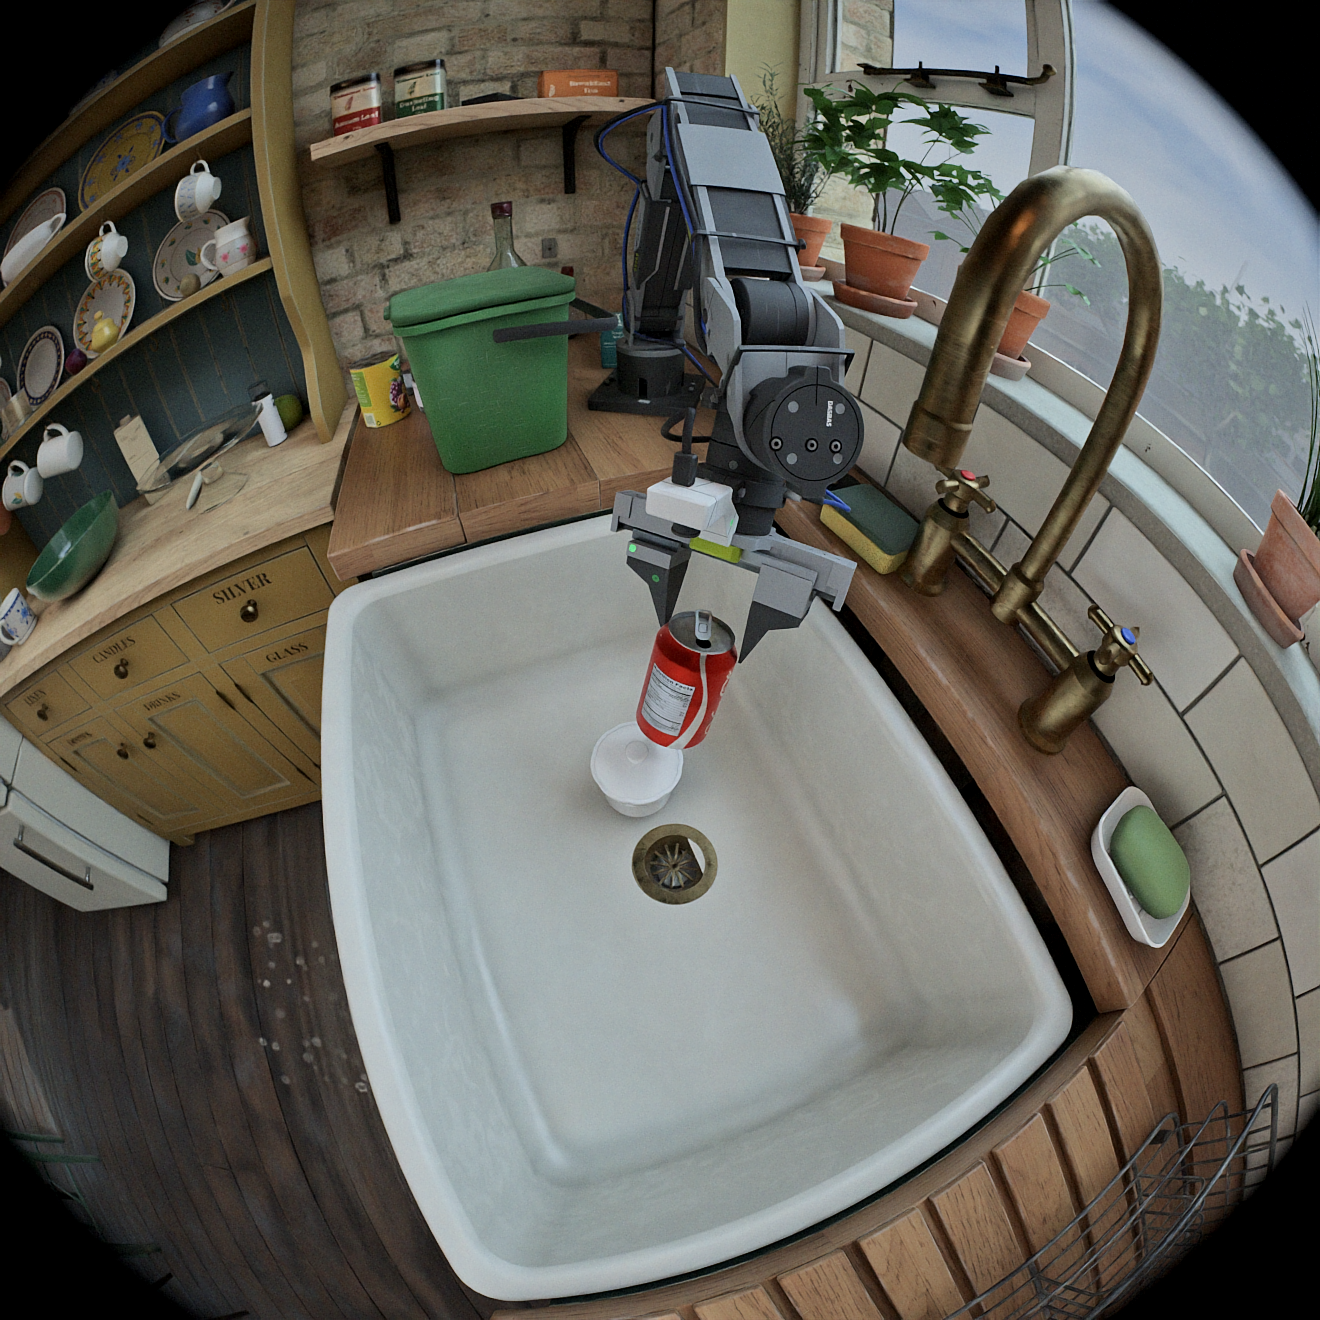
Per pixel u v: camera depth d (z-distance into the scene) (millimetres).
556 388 484
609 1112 343
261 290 553
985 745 320
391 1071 211
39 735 505
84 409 455
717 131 215
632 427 584
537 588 546
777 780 566
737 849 520
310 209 490
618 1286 123
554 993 420
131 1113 385
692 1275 130
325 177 451
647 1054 384
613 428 582
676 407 592
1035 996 235
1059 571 325
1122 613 272
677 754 504
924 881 360
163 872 902
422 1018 280
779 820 539
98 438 524
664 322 527
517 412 484
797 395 226
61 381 366
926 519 373
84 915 758
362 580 731
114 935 766
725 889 493
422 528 465
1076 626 321
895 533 412
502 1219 180
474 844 514
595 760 499
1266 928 118
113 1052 502
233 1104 585
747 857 514
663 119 206
